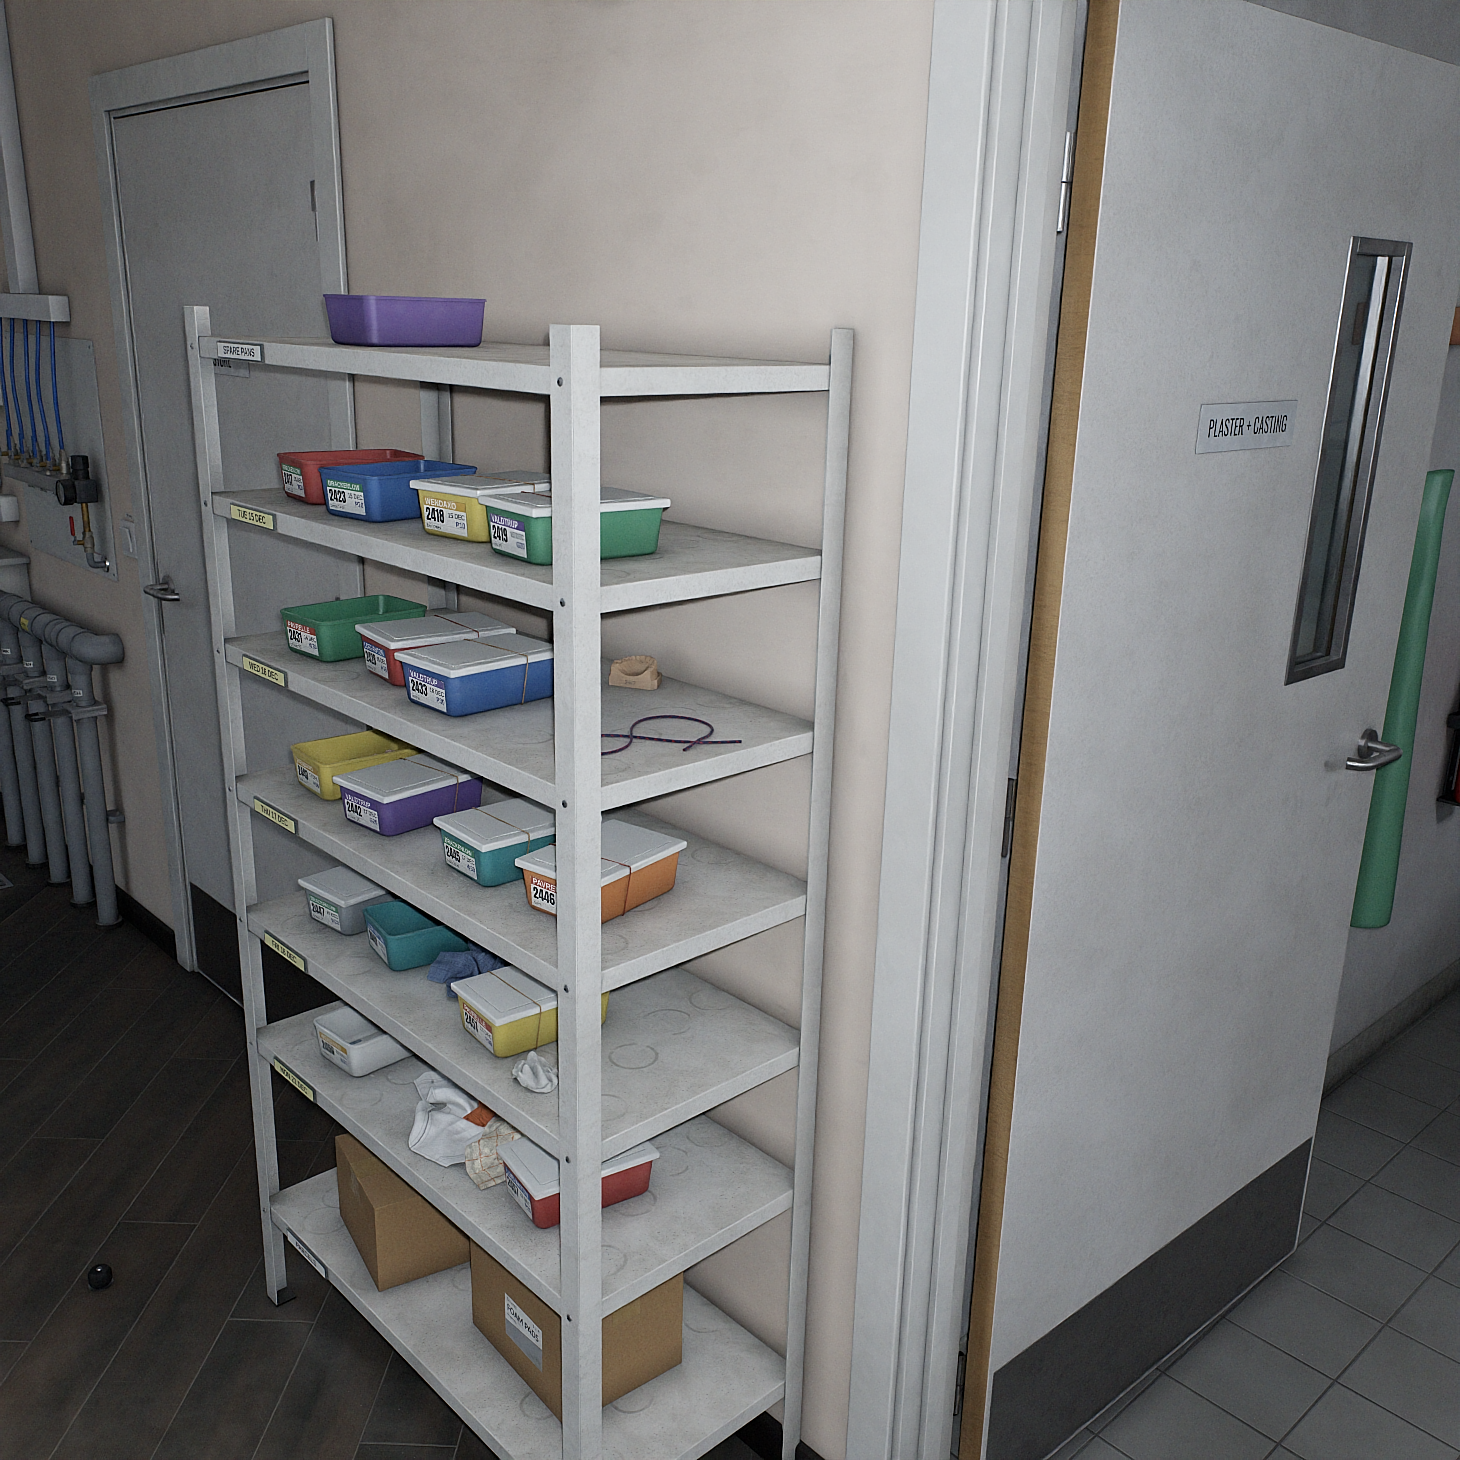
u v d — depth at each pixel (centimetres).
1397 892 323.0
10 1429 213.9
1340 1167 288.9
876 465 161.7
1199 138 158.4
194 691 324.7
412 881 178.7
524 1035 179.8
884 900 171.6
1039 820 170.0
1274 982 226.8
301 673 191.4
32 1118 293.3
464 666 171.5
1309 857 224.4
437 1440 213.6
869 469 162.6
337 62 230.3
